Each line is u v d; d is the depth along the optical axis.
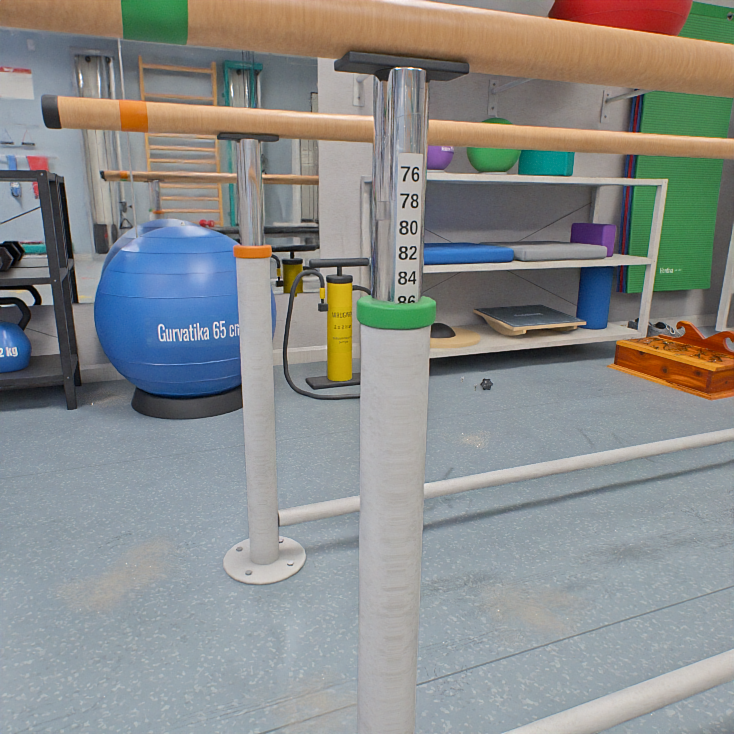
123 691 0.904
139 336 1.849
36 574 1.180
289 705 0.882
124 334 1.865
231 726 0.846
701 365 2.297
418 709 0.877
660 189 2.671
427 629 1.040
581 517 1.414
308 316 2.682
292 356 2.690
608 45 0.497
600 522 1.393
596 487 1.563
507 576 1.189
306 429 1.935
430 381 2.459
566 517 1.413
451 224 2.828
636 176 3.015
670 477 1.624
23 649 0.985
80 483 1.556
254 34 0.402
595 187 3.034
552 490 1.544
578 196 3.053
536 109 2.839
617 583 1.171
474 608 1.095
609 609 1.096
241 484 1.559
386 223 0.473
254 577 1.165
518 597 1.127
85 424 1.958
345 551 1.268
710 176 3.194
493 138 1.160
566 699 0.897
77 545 1.280
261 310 1.070
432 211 2.775
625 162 3.107
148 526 1.356
